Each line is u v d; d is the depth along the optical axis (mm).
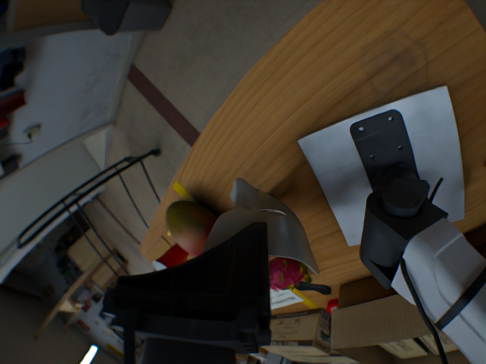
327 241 382
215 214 432
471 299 83
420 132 209
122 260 3790
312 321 524
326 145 261
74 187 1558
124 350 62
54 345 1841
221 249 143
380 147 230
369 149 237
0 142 359
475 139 190
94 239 3172
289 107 255
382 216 151
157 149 1380
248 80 245
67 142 967
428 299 116
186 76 992
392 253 156
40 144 708
